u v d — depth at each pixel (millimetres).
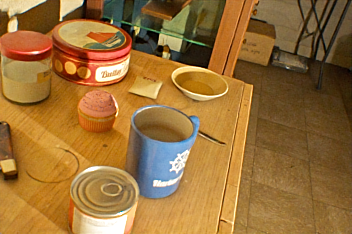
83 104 589
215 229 495
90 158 557
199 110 716
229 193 556
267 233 1710
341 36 3344
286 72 3131
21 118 600
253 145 2228
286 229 1751
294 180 2043
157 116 533
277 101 2708
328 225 1822
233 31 969
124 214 423
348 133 2540
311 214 1860
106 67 700
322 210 1897
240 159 625
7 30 729
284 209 1852
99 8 1019
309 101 2800
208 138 645
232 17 952
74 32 726
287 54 3313
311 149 2307
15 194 479
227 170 594
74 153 559
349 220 1876
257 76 2970
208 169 587
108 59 696
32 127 588
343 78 3253
